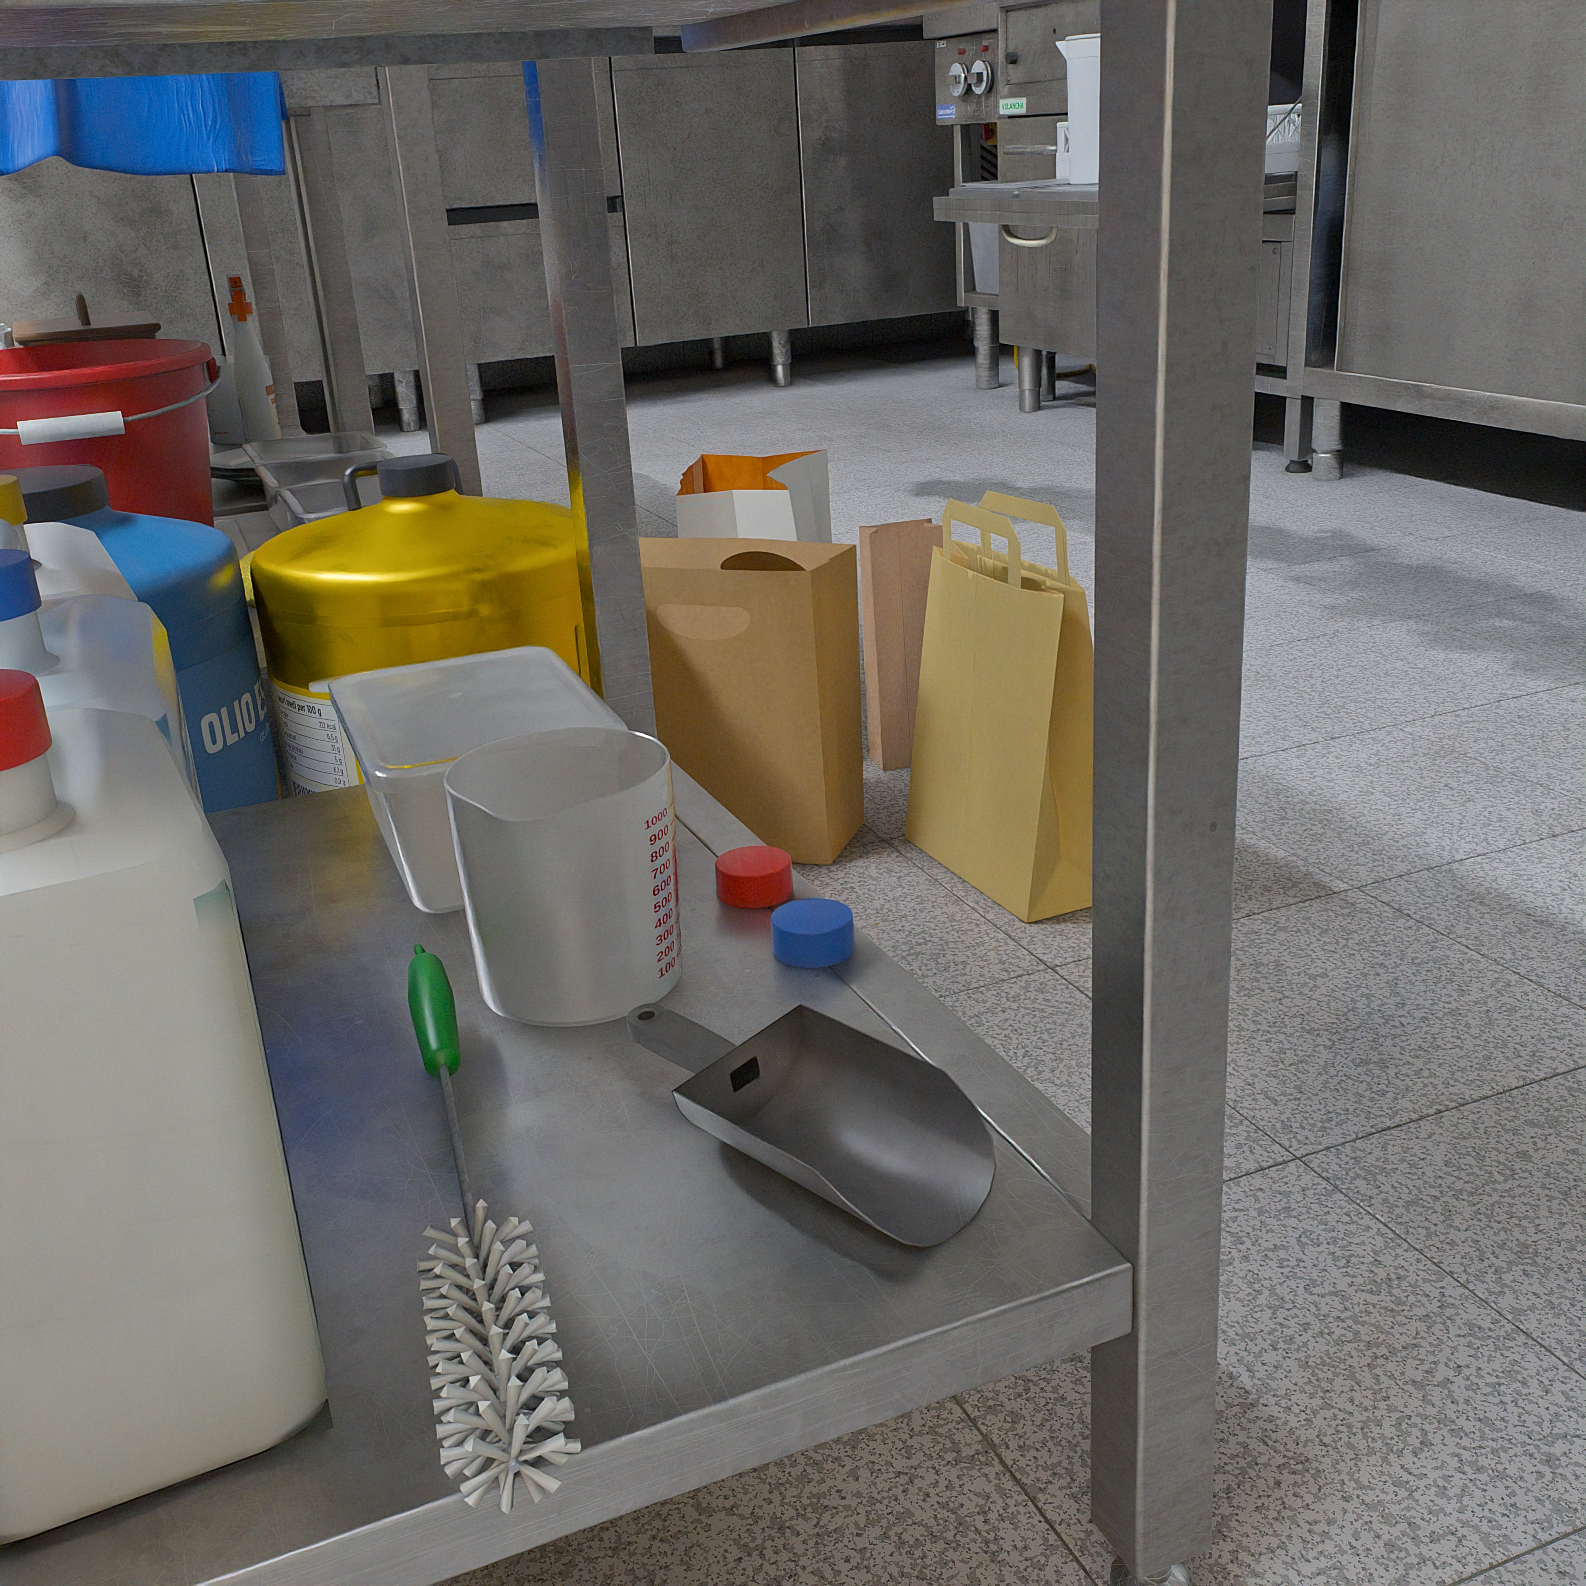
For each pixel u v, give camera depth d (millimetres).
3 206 3583
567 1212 755
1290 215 2901
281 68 865
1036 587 1451
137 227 3690
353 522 1401
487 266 3996
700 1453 639
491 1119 831
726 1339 670
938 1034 881
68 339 2590
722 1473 646
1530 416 2502
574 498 1268
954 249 4442
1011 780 1440
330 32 796
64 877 533
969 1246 715
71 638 776
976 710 1479
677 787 1236
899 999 918
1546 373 2471
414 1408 645
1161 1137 675
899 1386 668
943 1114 762
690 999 932
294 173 2231
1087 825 1452
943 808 1555
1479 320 2566
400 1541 598
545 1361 636
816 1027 818
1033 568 1447
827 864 1580
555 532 1397
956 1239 720
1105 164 569
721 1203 754
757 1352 662
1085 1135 787
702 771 1588
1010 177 3661
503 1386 610
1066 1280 691
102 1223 567
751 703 1543
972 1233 723
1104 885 661
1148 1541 749
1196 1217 697
